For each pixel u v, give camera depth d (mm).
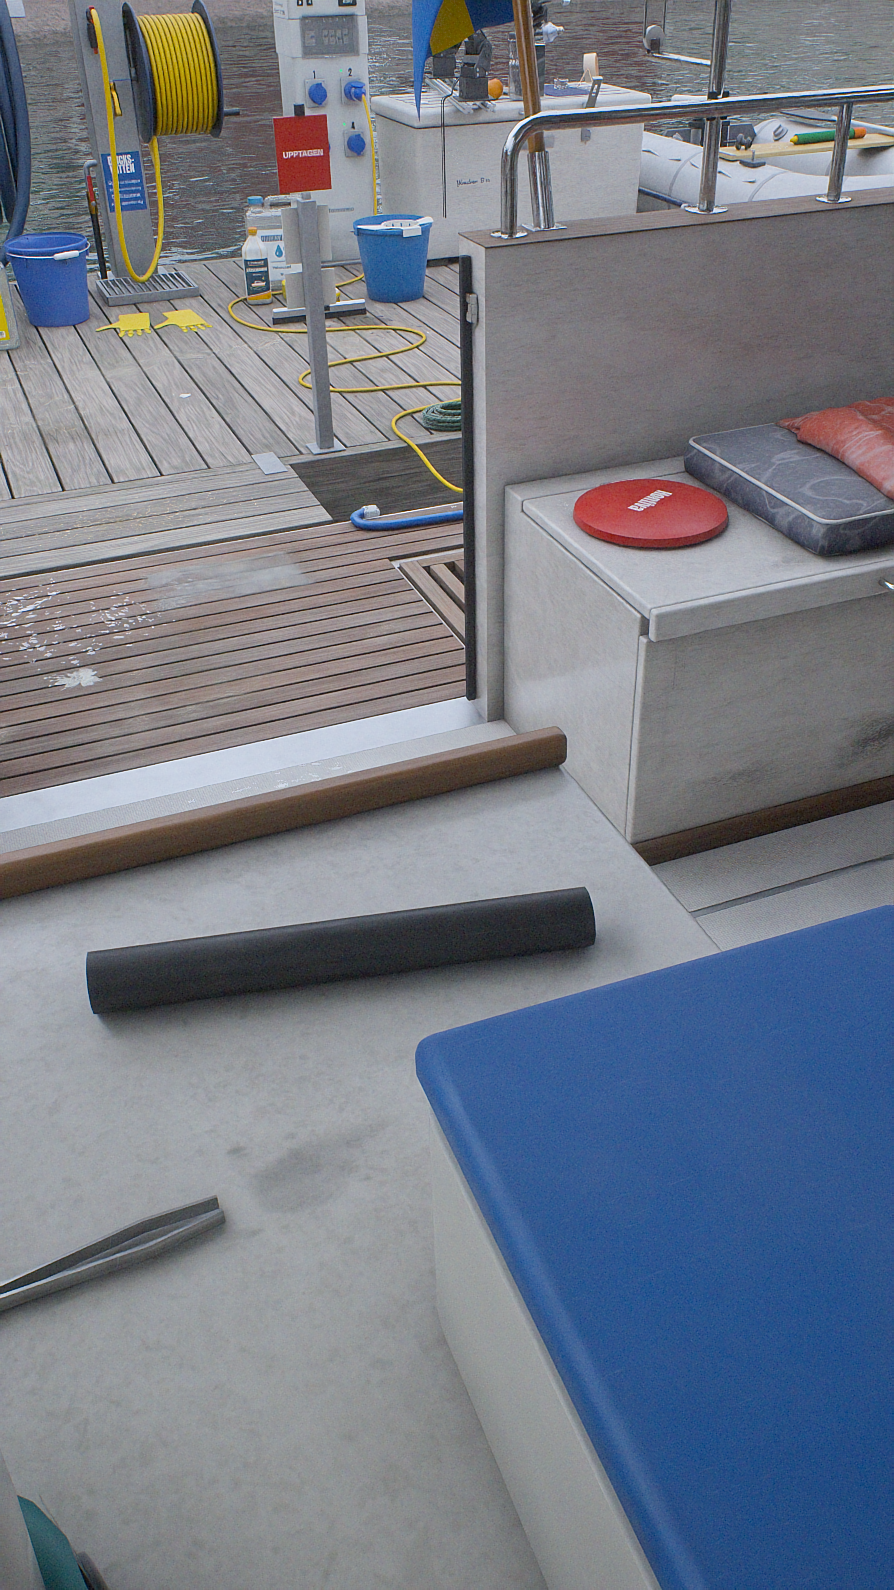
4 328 4279
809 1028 342
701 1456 249
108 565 2911
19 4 4382
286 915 559
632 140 5194
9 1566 259
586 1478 272
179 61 4629
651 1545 240
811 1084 326
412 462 3549
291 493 3250
